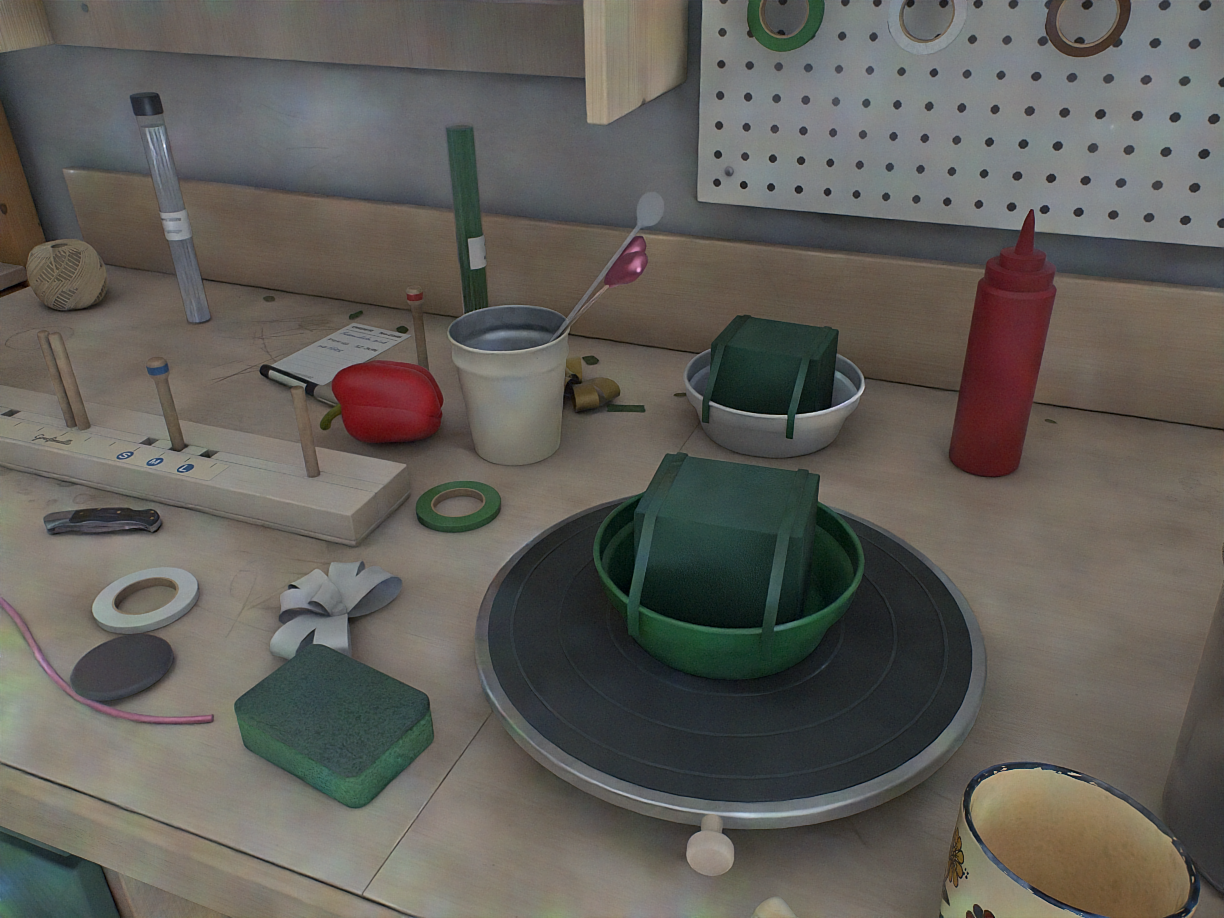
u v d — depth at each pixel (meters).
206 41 1.110
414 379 0.862
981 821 0.463
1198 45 0.758
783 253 0.961
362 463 0.808
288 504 0.764
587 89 0.779
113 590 0.710
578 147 1.019
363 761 0.537
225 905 0.538
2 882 0.778
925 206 0.883
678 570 0.570
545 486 0.830
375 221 1.125
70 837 0.571
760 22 0.828
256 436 0.851
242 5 1.072
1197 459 0.847
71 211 1.335
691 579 0.570
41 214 1.359
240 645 0.667
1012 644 0.653
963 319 0.926
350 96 1.093
